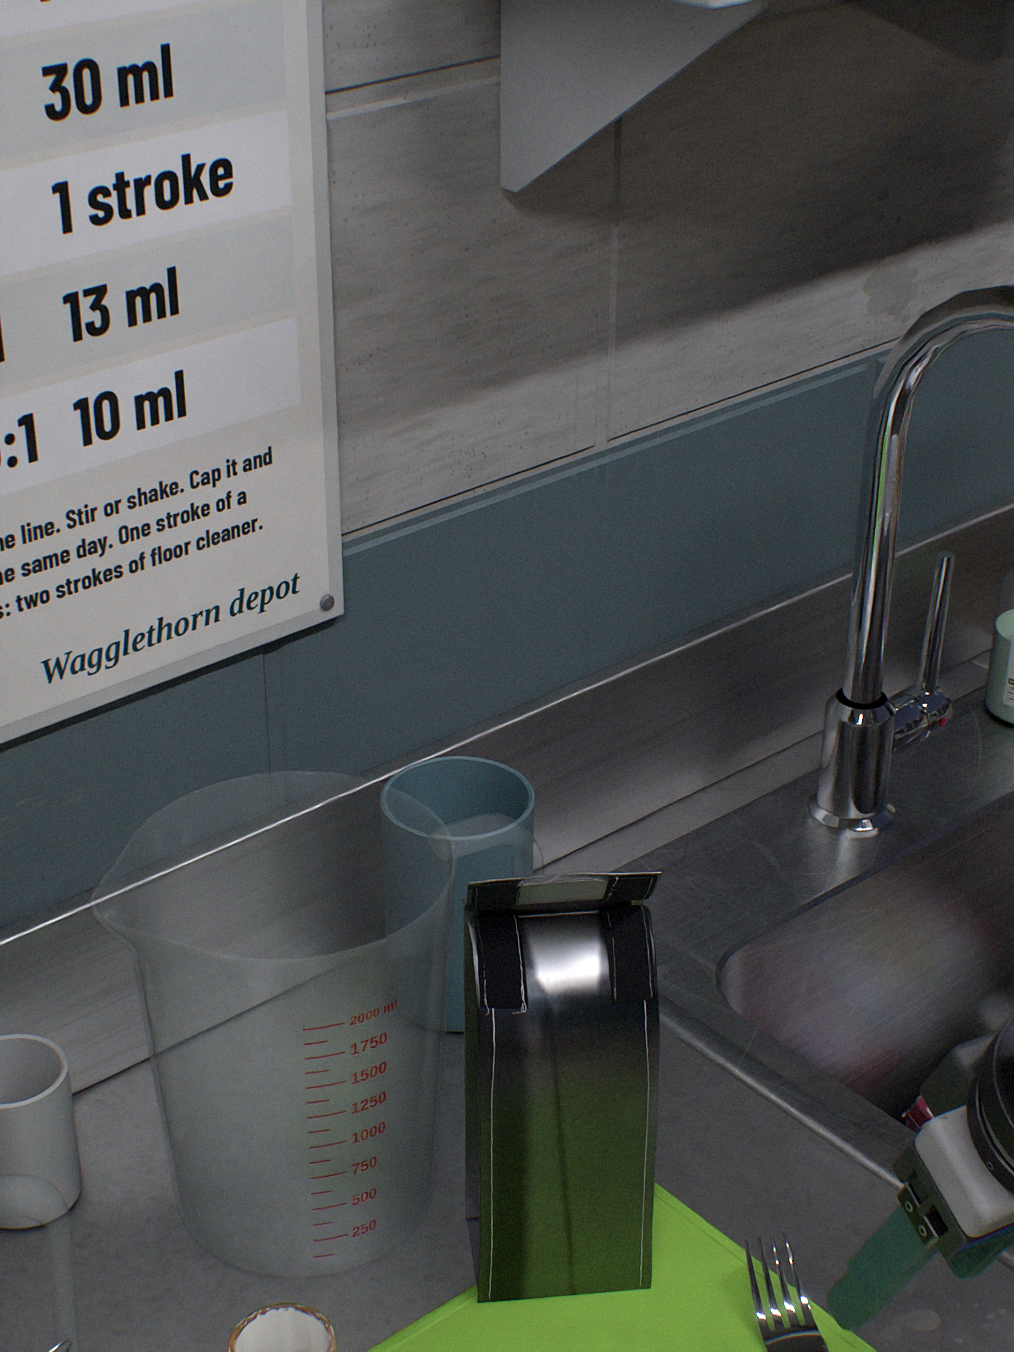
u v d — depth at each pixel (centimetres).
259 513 109.8
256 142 101.4
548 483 123.6
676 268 123.7
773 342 131.4
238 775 116.8
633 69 102.7
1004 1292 103.8
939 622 135.7
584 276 119.3
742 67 121.0
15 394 98.2
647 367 125.2
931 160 134.5
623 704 132.5
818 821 136.7
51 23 92.6
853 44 126.1
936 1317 102.5
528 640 127.4
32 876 110.3
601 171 117.5
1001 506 151.1
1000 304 115.4
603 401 124.3
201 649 110.7
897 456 125.4
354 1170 101.4
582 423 123.5
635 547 130.3
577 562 127.6
